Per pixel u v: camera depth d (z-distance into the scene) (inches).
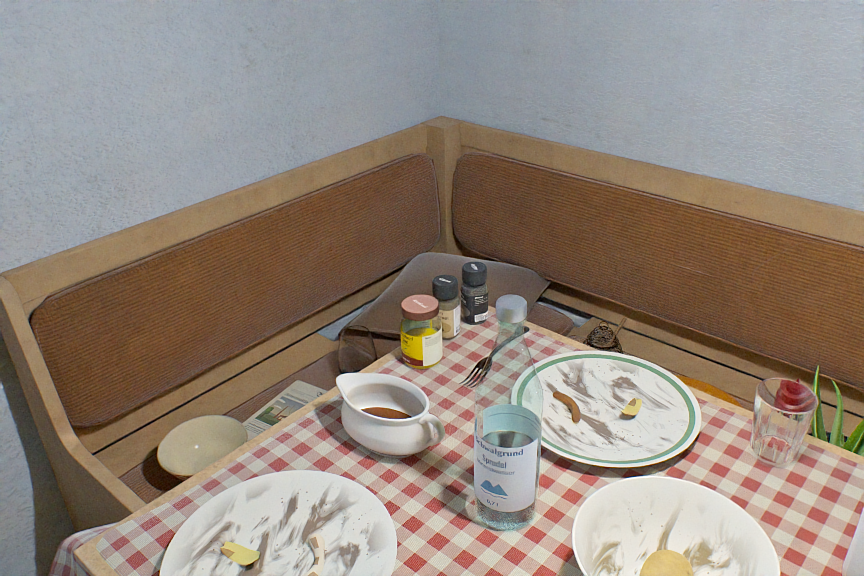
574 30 65.20
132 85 53.19
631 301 67.25
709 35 57.72
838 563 32.48
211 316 59.64
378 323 67.30
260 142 63.06
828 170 55.75
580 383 43.73
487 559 33.17
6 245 50.05
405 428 37.47
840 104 53.50
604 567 31.37
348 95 68.87
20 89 47.74
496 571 32.59
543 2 66.16
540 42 67.93
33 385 50.53
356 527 34.24
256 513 35.31
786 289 57.33
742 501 35.76
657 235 63.25
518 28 68.91
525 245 73.03
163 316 56.55
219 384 67.89
